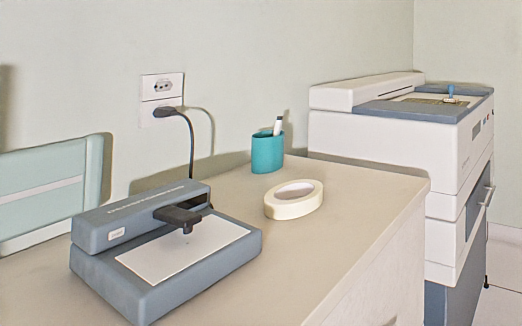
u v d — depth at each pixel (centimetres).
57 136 54.0
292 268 46.3
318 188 65.7
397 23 174.8
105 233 43.2
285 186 66.7
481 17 180.9
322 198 66.1
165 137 69.2
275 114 96.9
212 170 78.8
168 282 38.0
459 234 87.9
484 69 179.2
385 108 94.7
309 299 40.8
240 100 85.9
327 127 99.9
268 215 59.5
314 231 55.5
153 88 66.0
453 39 186.2
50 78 53.2
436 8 190.7
